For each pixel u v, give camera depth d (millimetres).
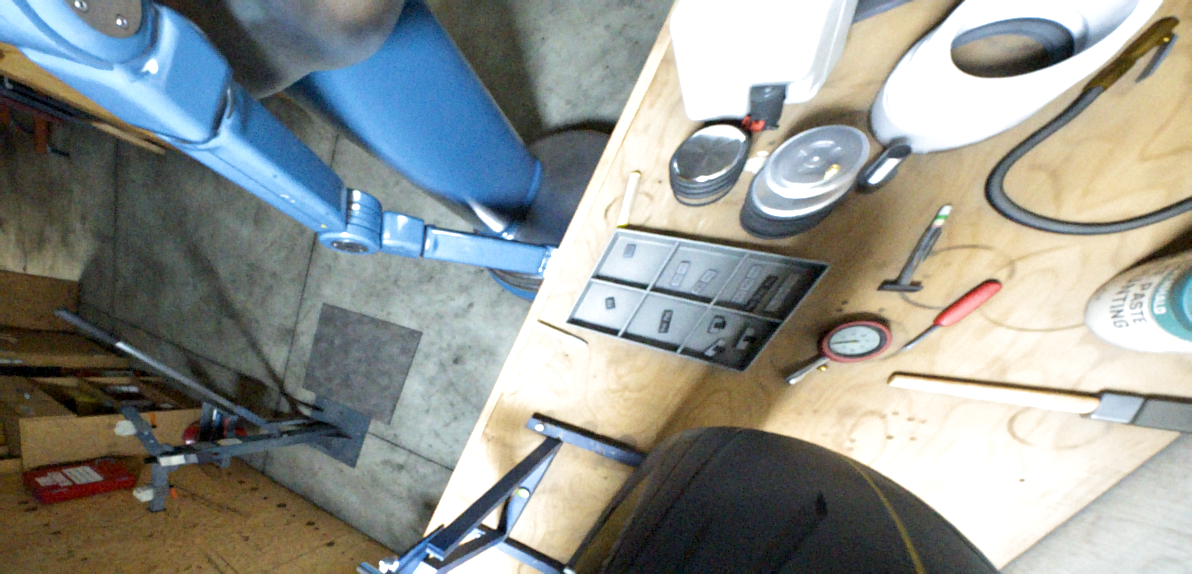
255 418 1649
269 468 2497
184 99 356
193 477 2285
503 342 1580
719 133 407
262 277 2187
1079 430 384
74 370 2859
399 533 2060
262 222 2104
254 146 442
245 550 1819
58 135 2968
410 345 1789
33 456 1941
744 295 481
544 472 642
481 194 974
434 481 1883
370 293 1851
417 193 1635
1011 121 351
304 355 2146
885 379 442
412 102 687
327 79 573
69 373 2716
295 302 2101
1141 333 331
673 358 538
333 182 587
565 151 1088
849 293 443
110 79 314
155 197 2525
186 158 2304
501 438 688
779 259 451
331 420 2131
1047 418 392
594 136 1048
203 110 375
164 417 2357
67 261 3300
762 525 121
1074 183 358
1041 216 370
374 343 1887
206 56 354
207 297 2465
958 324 408
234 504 2135
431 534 407
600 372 587
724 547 115
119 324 3077
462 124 798
